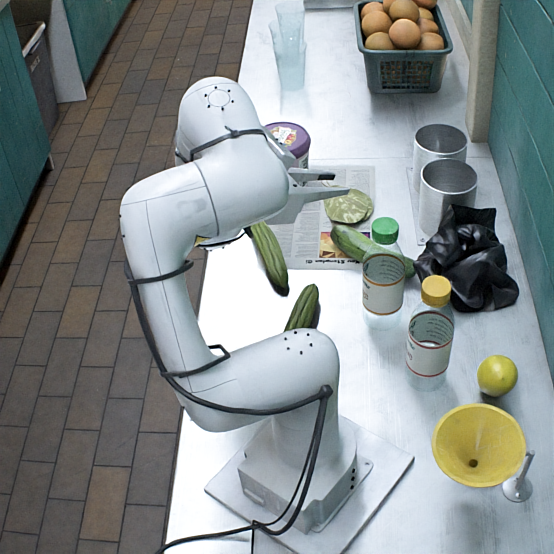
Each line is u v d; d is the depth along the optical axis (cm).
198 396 70.5
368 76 159.7
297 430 79.6
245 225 71.6
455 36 181.8
